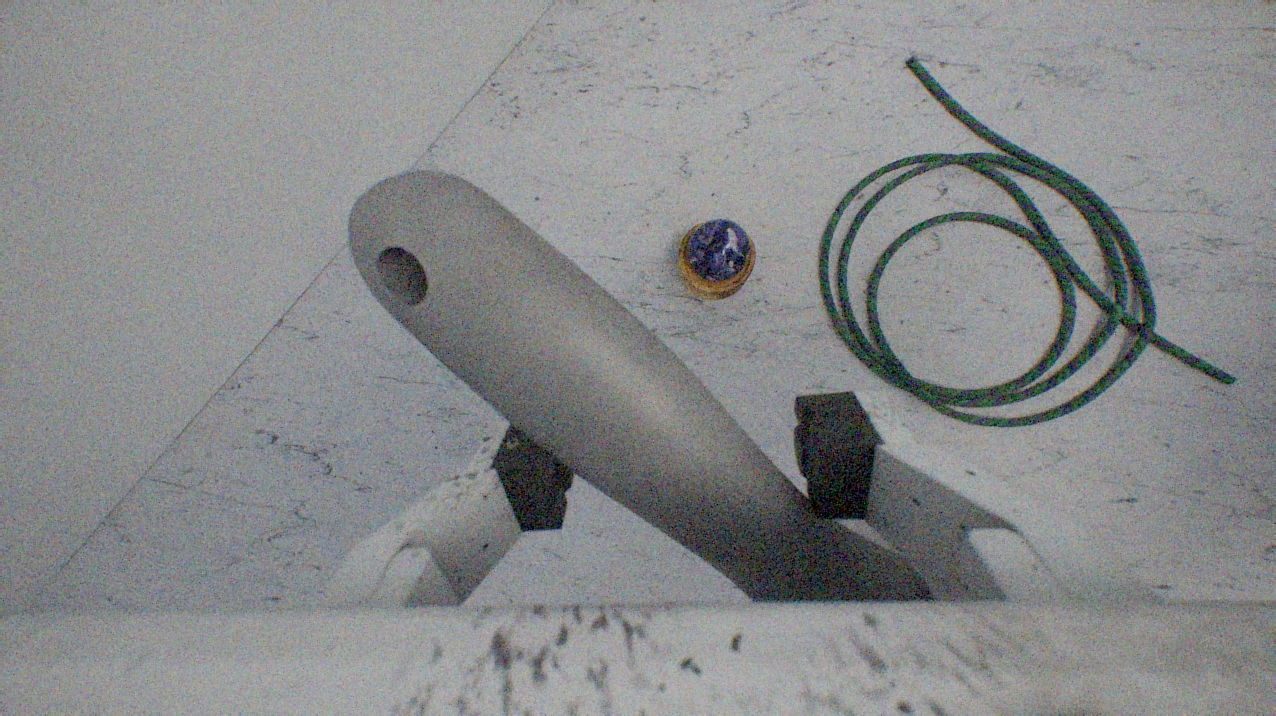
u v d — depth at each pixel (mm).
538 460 82
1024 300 375
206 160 307
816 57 413
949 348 378
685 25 429
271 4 279
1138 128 377
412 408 425
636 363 69
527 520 89
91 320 319
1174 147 373
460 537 78
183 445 447
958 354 376
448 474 415
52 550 425
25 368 309
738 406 392
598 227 421
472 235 65
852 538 85
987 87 394
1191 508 348
